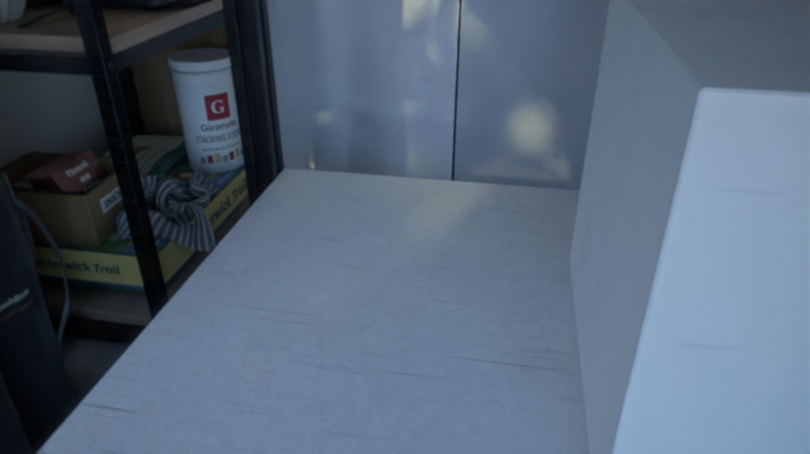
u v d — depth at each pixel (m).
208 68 1.011
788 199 0.278
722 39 0.345
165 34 0.810
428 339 0.566
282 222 0.762
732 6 0.438
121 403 0.496
